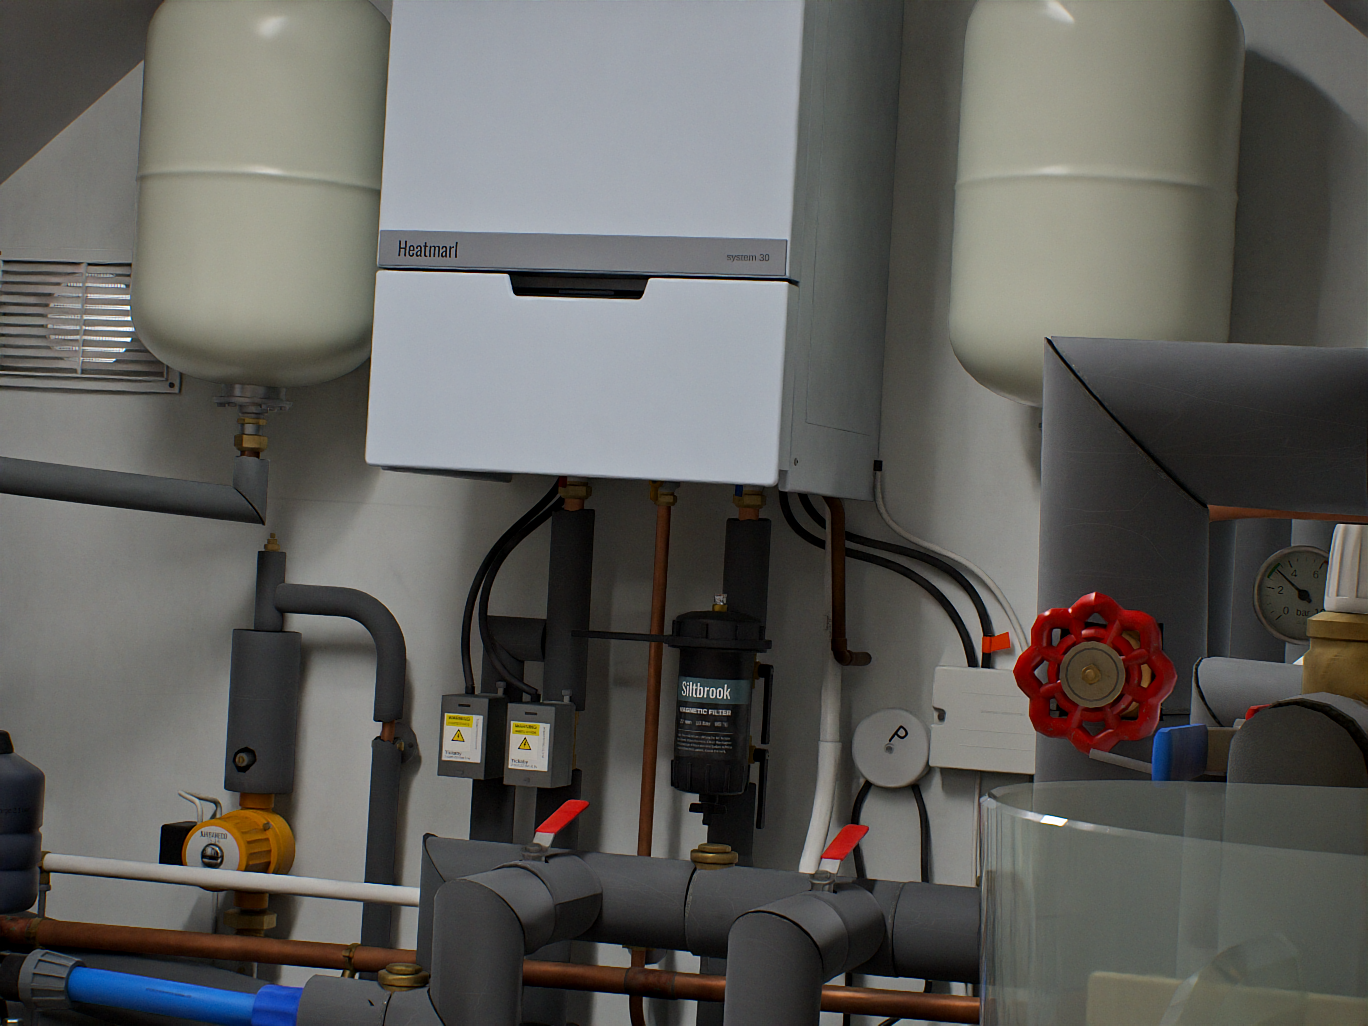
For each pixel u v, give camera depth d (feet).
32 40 10.894
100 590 11.540
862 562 10.562
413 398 9.785
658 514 10.450
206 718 11.376
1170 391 5.263
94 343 11.524
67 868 10.777
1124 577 5.264
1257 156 10.158
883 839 10.507
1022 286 9.391
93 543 11.556
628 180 9.566
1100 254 9.310
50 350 11.588
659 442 9.505
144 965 10.665
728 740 9.983
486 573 11.023
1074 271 9.322
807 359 9.627
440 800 11.055
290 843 10.979
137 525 11.497
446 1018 8.759
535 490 10.971
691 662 10.009
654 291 9.526
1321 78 10.096
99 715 11.525
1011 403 10.406
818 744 10.361
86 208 11.610
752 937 8.428
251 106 10.289
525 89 9.690
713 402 9.451
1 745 9.104
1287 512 5.618
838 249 9.894
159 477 10.578
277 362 10.417
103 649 11.528
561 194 9.639
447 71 9.781
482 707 10.345
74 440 11.597
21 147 11.569
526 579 10.972
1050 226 9.351
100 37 11.185
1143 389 5.279
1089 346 5.375
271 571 10.994
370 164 10.520
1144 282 9.322
